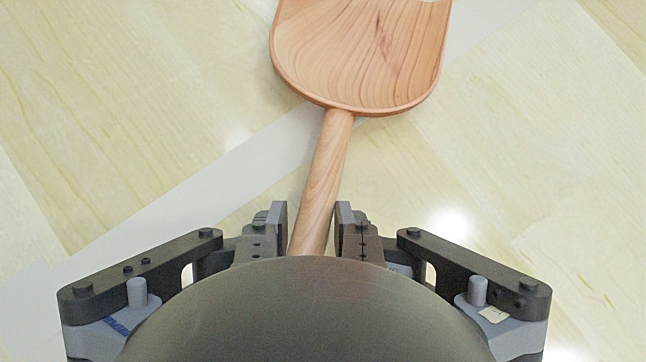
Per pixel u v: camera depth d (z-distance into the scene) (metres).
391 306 0.058
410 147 0.234
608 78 0.253
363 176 0.229
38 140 0.222
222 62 0.239
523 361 0.115
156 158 0.224
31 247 0.210
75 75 0.231
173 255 0.134
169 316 0.062
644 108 0.250
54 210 0.214
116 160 0.222
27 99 0.227
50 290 0.205
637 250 0.230
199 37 0.241
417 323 0.056
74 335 0.108
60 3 0.241
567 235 0.229
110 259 0.211
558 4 0.262
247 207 0.221
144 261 0.127
